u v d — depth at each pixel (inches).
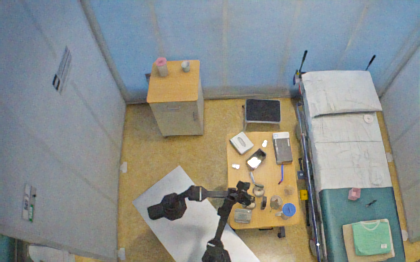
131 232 112.98
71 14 67.71
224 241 88.69
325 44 112.02
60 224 67.16
